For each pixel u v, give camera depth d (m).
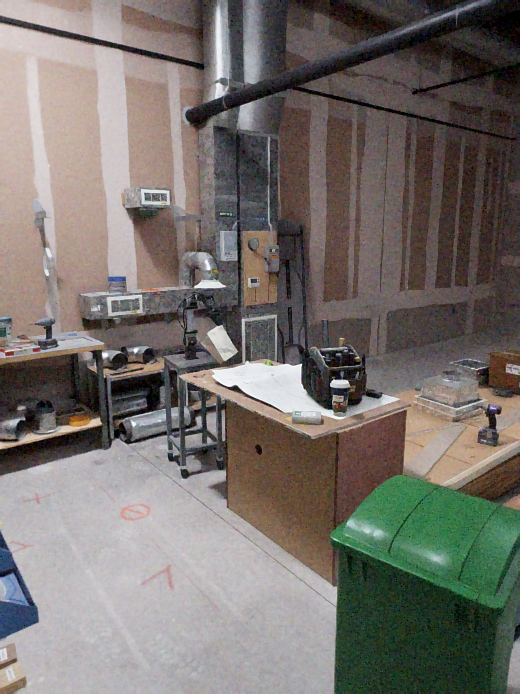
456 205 7.574
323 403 2.492
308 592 2.362
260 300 5.106
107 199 4.292
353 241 6.288
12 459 3.784
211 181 4.627
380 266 6.696
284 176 5.442
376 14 5.902
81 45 3.968
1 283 3.888
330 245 6.049
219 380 2.903
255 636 2.104
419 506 1.565
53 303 4.153
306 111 5.486
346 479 2.323
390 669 1.474
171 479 3.463
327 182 5.851
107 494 3.266
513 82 8.010
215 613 2.233
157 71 4.382
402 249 6.930
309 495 2.457
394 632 1.443
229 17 4.285
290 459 2.538
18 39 3.695
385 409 2.488
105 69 4.109
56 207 4.047
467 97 7.299
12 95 3.729
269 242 5.057
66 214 4.104
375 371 6.186
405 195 6.781
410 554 1.396
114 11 4.080
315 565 2.491
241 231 4.846
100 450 3.937
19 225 3.900
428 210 7.157
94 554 2.651
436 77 6.784
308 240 5.813
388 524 1.490
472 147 7.588
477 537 1.409
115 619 2.201
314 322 6.091
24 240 3.940
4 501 3.184
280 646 2.053
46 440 4.134
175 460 3.756
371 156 6.241
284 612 2.238
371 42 2.922
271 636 2.104
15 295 3.964
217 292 4.806
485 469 2.903
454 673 1.342
